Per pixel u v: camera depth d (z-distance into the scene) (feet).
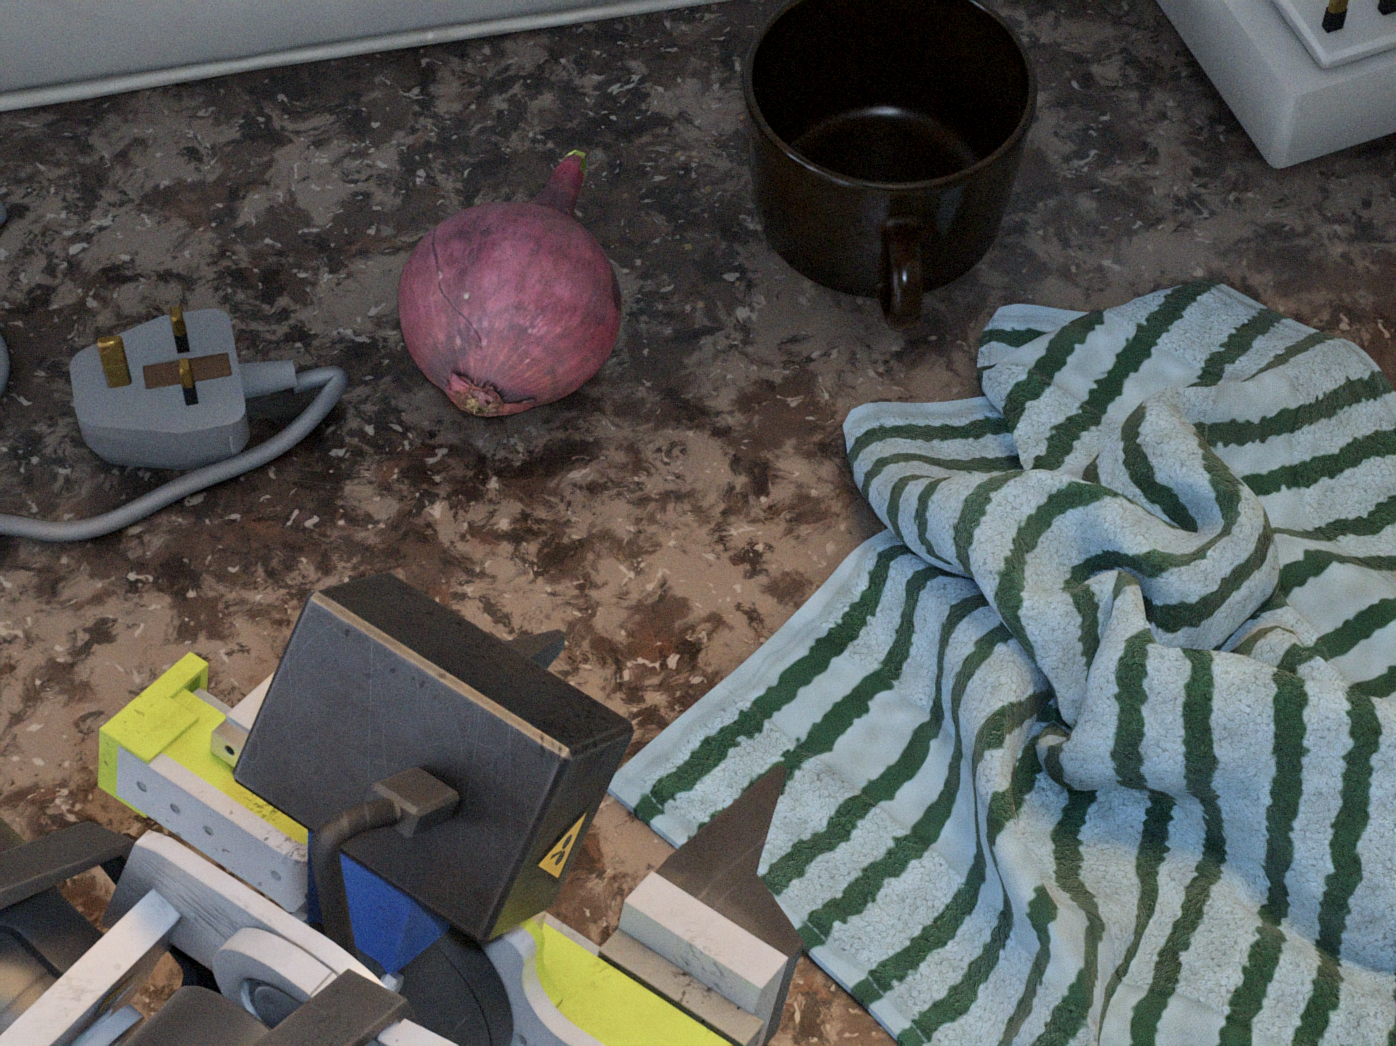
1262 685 2.905
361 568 3.270
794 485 3.337
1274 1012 2.920
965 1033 2.949
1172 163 3.609
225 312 3.358
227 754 2.312
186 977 2.153
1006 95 3.469
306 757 2.036
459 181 3.582
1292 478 3.308
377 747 2.013
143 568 3.267
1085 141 3.627
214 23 3.630
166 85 3.664
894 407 3.359
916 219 3.345
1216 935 2.959
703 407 3.397
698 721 3.144
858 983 2.980
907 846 3.066
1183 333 3.378
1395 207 3.573
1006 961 2.956
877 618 3.215
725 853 2.318
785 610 3.244
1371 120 3.571
